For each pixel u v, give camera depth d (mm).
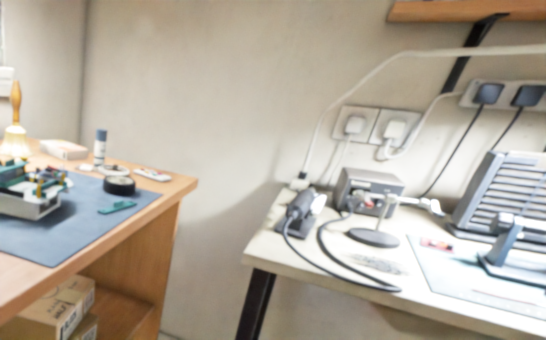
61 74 1317
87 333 920
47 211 673
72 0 1280
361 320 1307
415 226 990
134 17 1302
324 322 1355
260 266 732
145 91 1357
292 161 1240
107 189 805
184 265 1499
